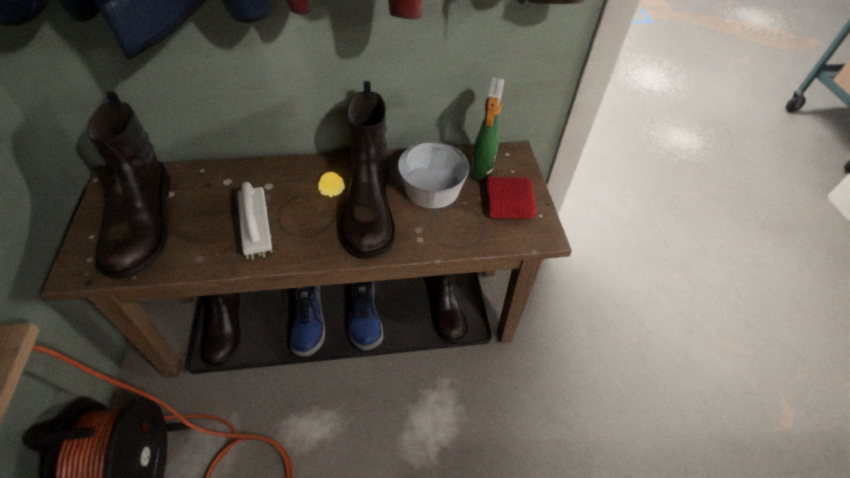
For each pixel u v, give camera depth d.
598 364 1.304
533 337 1.348
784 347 1.356
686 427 1.206
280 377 1.249
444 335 1.313
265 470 1.110
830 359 1.338
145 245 0.879
